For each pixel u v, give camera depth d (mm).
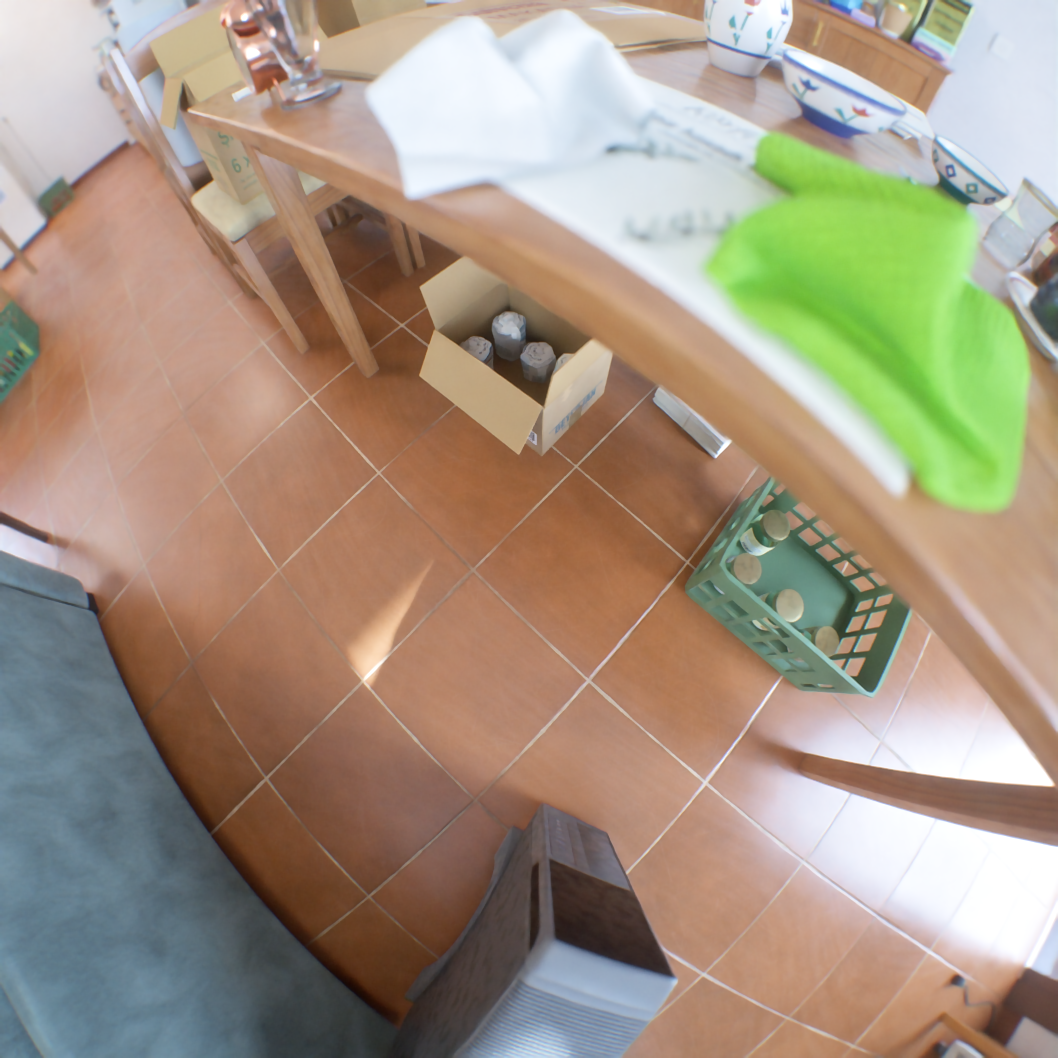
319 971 512
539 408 819
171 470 987
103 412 1071
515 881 517
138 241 1468
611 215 217
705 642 849
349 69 342
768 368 178
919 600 162
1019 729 198
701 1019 524
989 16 457
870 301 155
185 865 500
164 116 498
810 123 313
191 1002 265
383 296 1197
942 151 258
